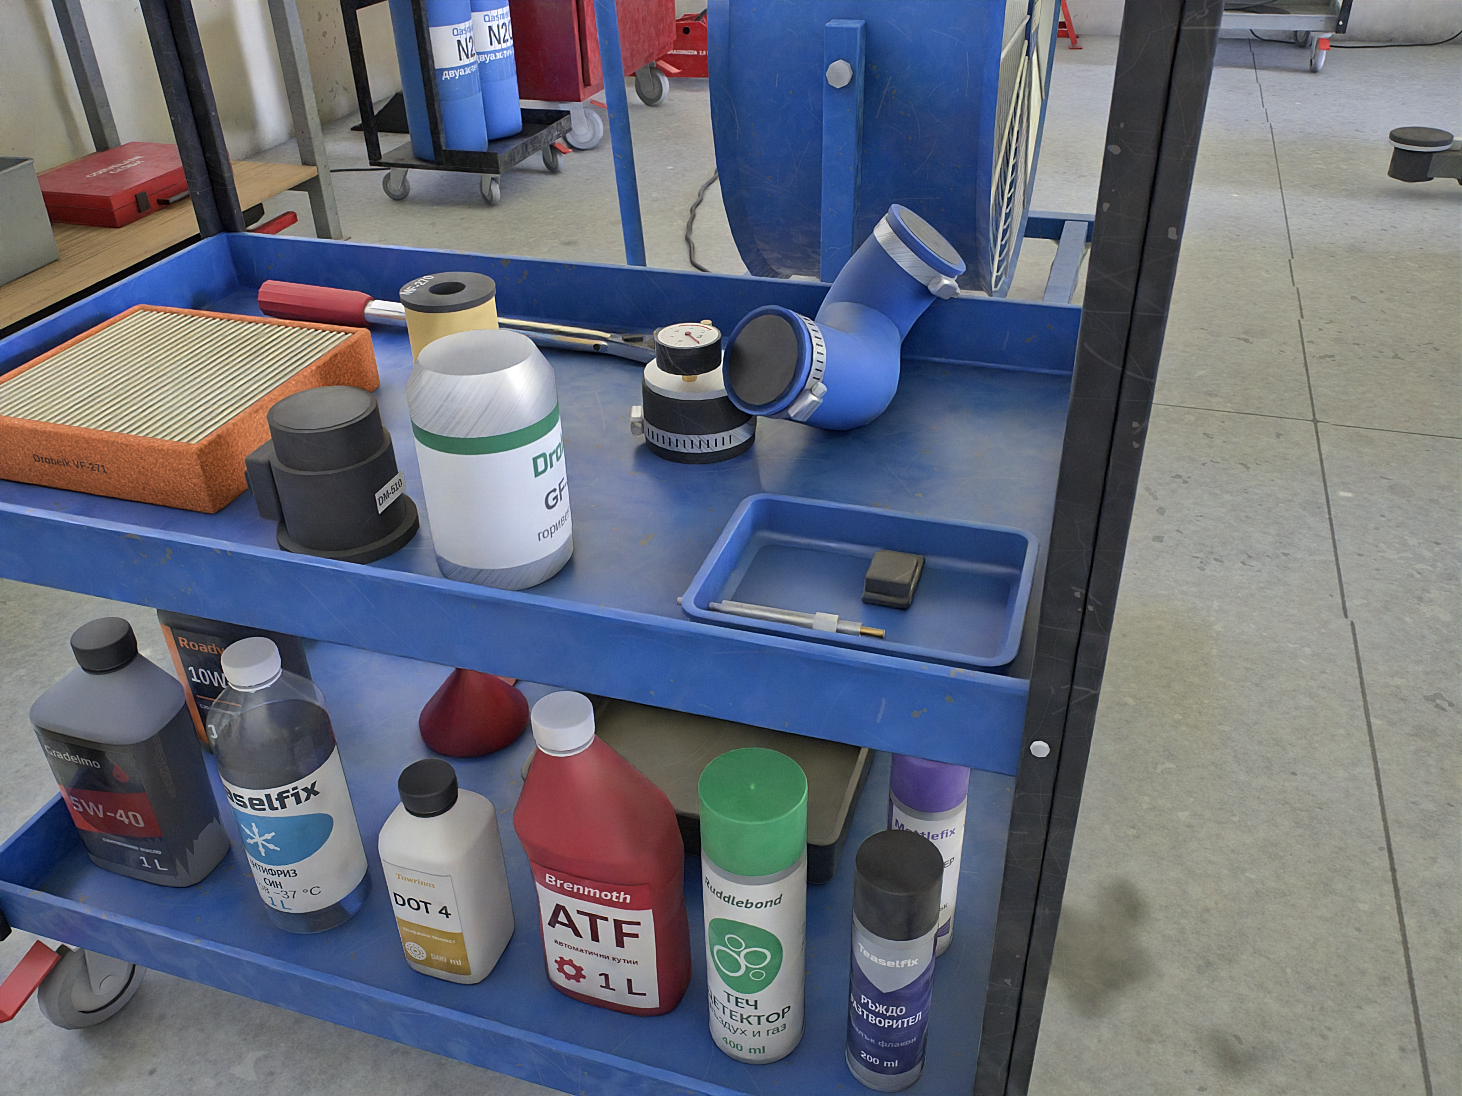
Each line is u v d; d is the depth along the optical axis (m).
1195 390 1.937
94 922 0.899
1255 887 1.095
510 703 1.110
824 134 1.416
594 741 0.776
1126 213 0.396
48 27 2.657
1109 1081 0.940
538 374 0.635
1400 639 1.388
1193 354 2.051
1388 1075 0.937
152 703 0.891
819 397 0.739
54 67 2.687
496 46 2.871
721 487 0.771
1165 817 1.169
